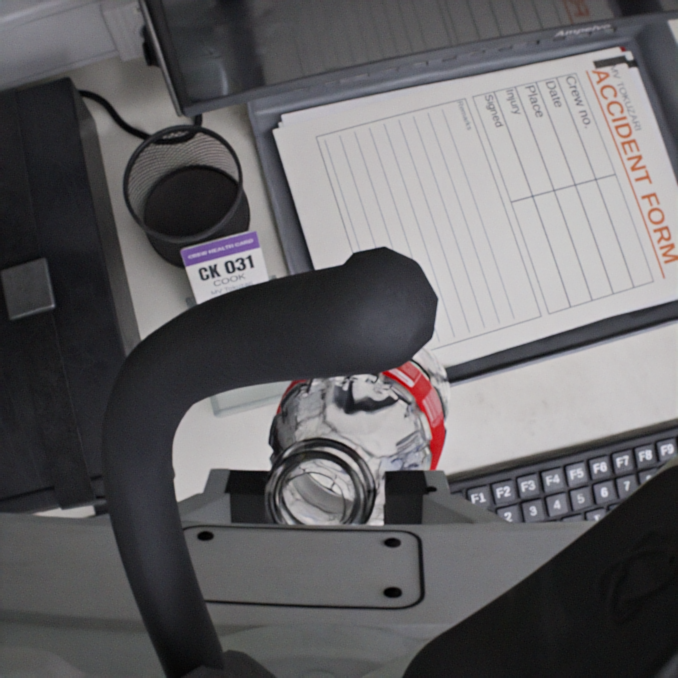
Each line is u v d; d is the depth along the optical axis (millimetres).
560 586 65
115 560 160
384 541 169
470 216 694
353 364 52
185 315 63
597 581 62
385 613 146
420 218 692
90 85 717
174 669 85
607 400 702
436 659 67
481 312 685
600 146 707
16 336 591
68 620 143
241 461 684
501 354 699
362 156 696
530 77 712
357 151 697
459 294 686
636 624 55
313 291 52
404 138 700
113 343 593
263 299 55
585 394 701
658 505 63
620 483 670
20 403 585
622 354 707
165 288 698
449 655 66
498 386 699
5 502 575
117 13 599
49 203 603
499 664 64
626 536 63
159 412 69
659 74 718
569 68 715
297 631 118
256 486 214
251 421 688
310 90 704
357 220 690
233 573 158
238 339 57
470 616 69
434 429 265
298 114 700
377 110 702
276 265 704
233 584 154
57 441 580
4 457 580
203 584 154
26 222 598
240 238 628
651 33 708
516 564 161
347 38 484
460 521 198
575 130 707
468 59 719
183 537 85
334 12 449
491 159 701
